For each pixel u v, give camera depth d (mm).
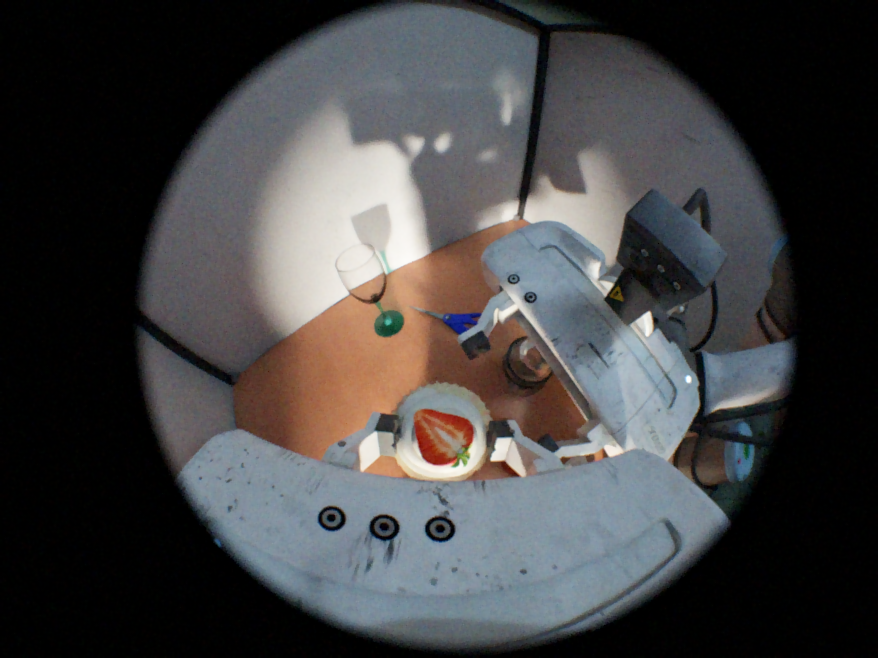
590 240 521
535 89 302
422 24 96
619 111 220
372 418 90
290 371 358
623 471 54
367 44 99
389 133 265
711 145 106
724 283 224
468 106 292
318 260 362
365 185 320
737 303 204
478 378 368
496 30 137
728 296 223
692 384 78
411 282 500
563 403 337
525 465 83
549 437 100
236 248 207
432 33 120
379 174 321
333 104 164
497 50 187
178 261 112
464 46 162
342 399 336
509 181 541
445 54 170
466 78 232
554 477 57
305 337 409
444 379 366
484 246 583
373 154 282
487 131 370
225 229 171
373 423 86
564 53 177
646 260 63
